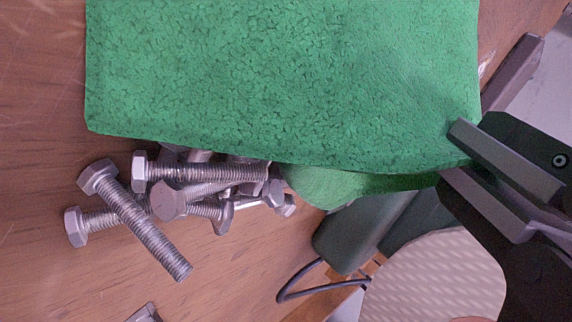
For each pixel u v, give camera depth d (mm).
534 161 85
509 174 85
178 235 168
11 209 97
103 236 131
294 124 91
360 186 171
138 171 101
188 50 86
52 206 106
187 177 109
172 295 203
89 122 85
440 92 113
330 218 332
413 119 102
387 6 108
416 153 96
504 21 395
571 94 1123
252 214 216
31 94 83
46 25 77
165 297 198
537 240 80
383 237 340
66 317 144
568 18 1118
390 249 335
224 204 132
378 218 306
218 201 140
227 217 129
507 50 525
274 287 368
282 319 516
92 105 84
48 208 106
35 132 89
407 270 217
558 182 75
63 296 135
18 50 76
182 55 86
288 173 135
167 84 87
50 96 86
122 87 85
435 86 113
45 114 88
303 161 92
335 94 94
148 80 86
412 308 216
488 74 532
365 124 95
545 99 1161
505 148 88
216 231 146
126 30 81
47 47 79
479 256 194
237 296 294
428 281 210
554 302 69
